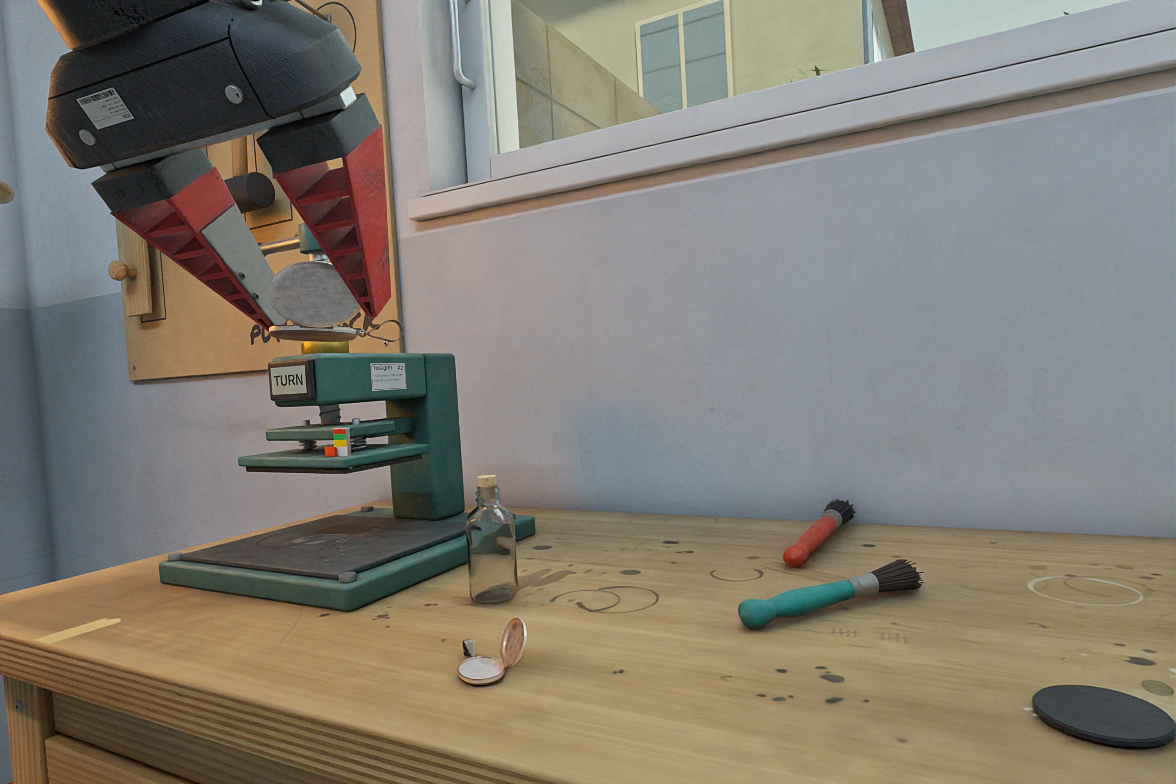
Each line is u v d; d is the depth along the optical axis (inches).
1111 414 25.96
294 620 21.77
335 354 26.77
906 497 29.46
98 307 57.24
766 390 31.94
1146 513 25.67
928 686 15.02
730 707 14.60
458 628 20.22
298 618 21.94
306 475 46.82
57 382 61.03
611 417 35.76
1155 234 25.01
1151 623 17.69
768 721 13.94
